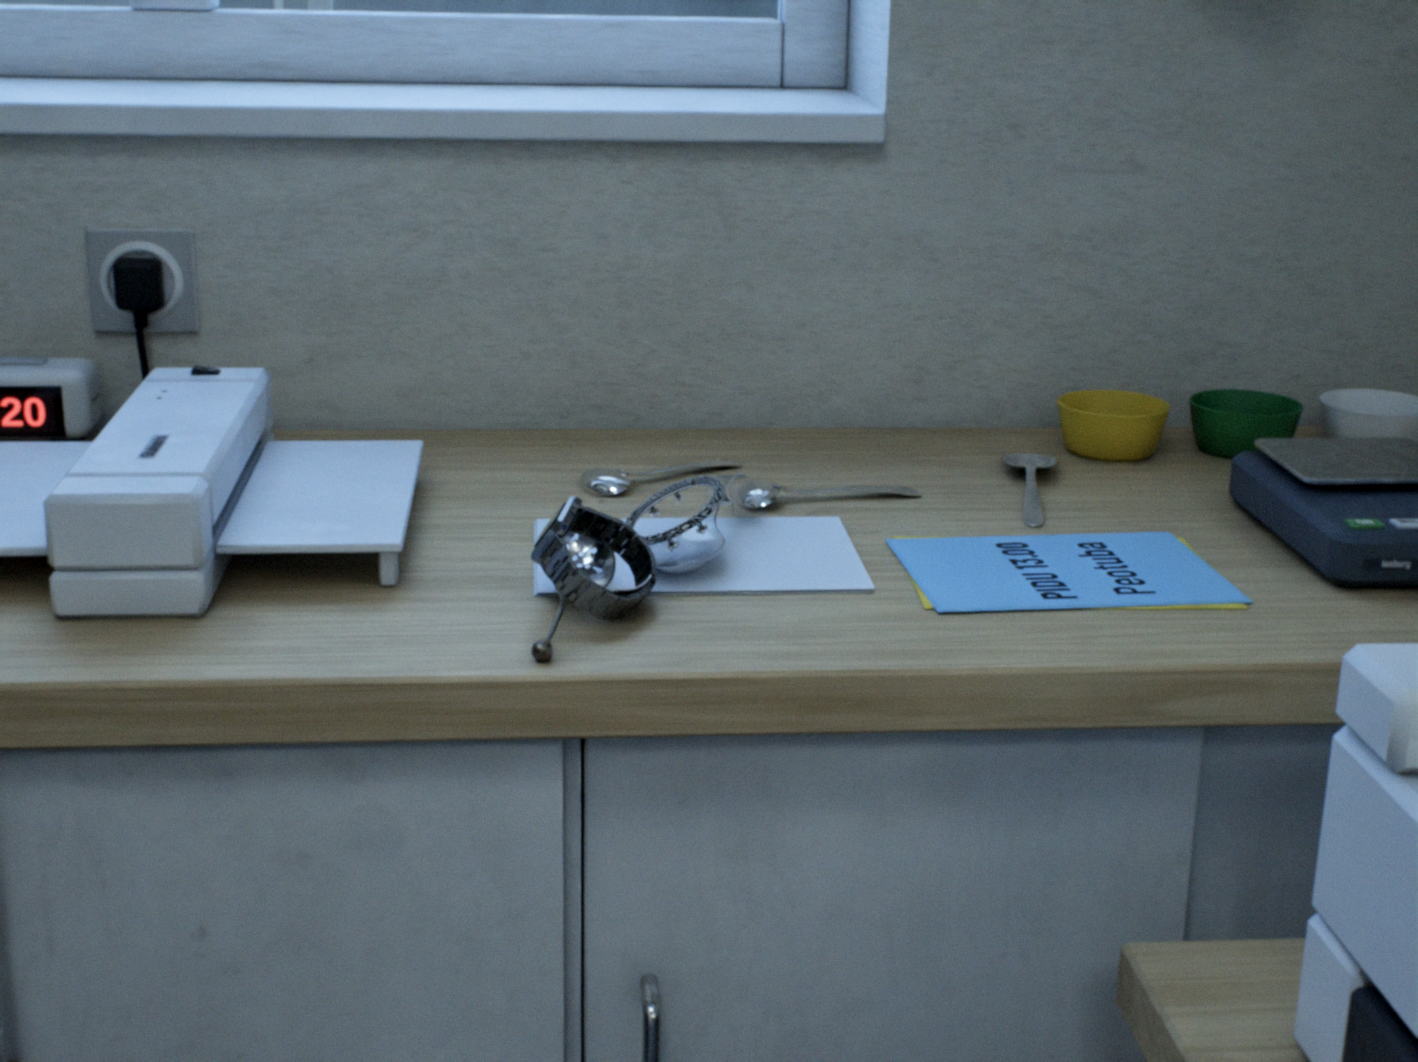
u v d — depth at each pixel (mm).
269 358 1593
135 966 1143
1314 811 1224
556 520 1170
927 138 1586
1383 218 1642
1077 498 1445
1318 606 1226
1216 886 1234
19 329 1568
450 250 1579
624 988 1201
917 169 1593
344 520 1252
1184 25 1577
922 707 1116
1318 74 1599
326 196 1557
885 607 1209
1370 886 869
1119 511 1415
